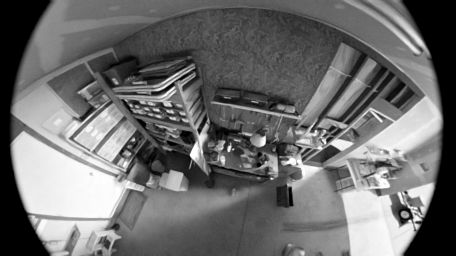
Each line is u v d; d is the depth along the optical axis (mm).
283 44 641
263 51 745
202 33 721
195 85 997
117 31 443
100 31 291
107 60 867
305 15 379
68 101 498
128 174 1331
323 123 1187
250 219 1472
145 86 592
